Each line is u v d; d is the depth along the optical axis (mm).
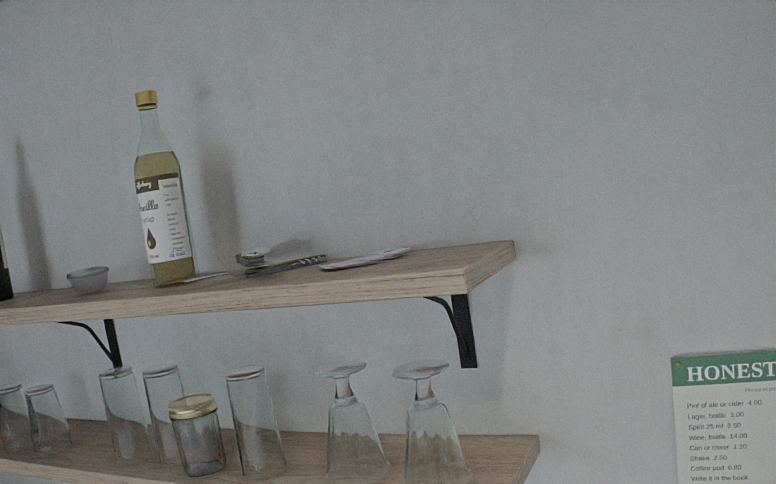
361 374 1050
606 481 907
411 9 934
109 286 1187
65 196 1284
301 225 1059
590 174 863
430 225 968
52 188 1298
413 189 971
